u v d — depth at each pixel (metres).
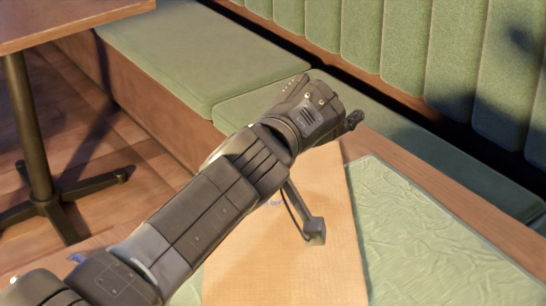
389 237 0.886
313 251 0.862
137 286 0.483
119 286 0.476
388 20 1.673
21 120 1.898
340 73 2.032
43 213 2.074
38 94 2.804
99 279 0.472
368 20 1.737
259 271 0.834
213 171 0.608
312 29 1.955
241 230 0.901
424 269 0.832
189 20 2.260
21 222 2.082
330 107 0.778
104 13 1.588
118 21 2.276
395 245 0.873
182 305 0.792
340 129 0.812
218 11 2.520
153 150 2.421
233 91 1.844
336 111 0.782
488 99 1.485
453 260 0.844
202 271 0.841
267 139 0.700
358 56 1.824
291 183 0.712
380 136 1.099
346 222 0.909
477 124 1.540
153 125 2.313
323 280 0.817
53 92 2.814
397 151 1.061
